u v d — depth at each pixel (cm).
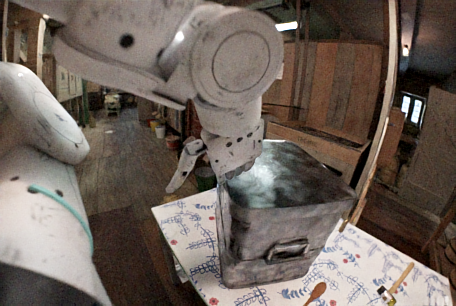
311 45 167.5
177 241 56.0
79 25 5.1
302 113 199.2
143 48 7.8
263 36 10.1
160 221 64.0
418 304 21.0
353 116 149.6
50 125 9.9
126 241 123.2
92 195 168.7
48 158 9.6
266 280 41.5
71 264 5.4
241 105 14.1
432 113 149.7
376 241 54.9
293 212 29.2
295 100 203.4
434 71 234.2
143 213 160.6
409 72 343.3
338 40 140.2
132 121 537.4
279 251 35.7
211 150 20.2
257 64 11.7
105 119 551.0
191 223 65.7
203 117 16.3
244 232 31.2
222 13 8.2
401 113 93.4
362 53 124.8
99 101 778.4
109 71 7.2
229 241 35.3
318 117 183.0
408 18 112.4
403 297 26.4
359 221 166.6
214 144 19.7
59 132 10.9
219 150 20.9
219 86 11.7
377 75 119.2
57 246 5.3
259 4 207.7
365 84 131.8
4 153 6.6
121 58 7.3
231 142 20.9
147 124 509.4
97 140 341.0
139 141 359.2
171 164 272.5
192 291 94.0
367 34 262.2
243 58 10.8
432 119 151.4
